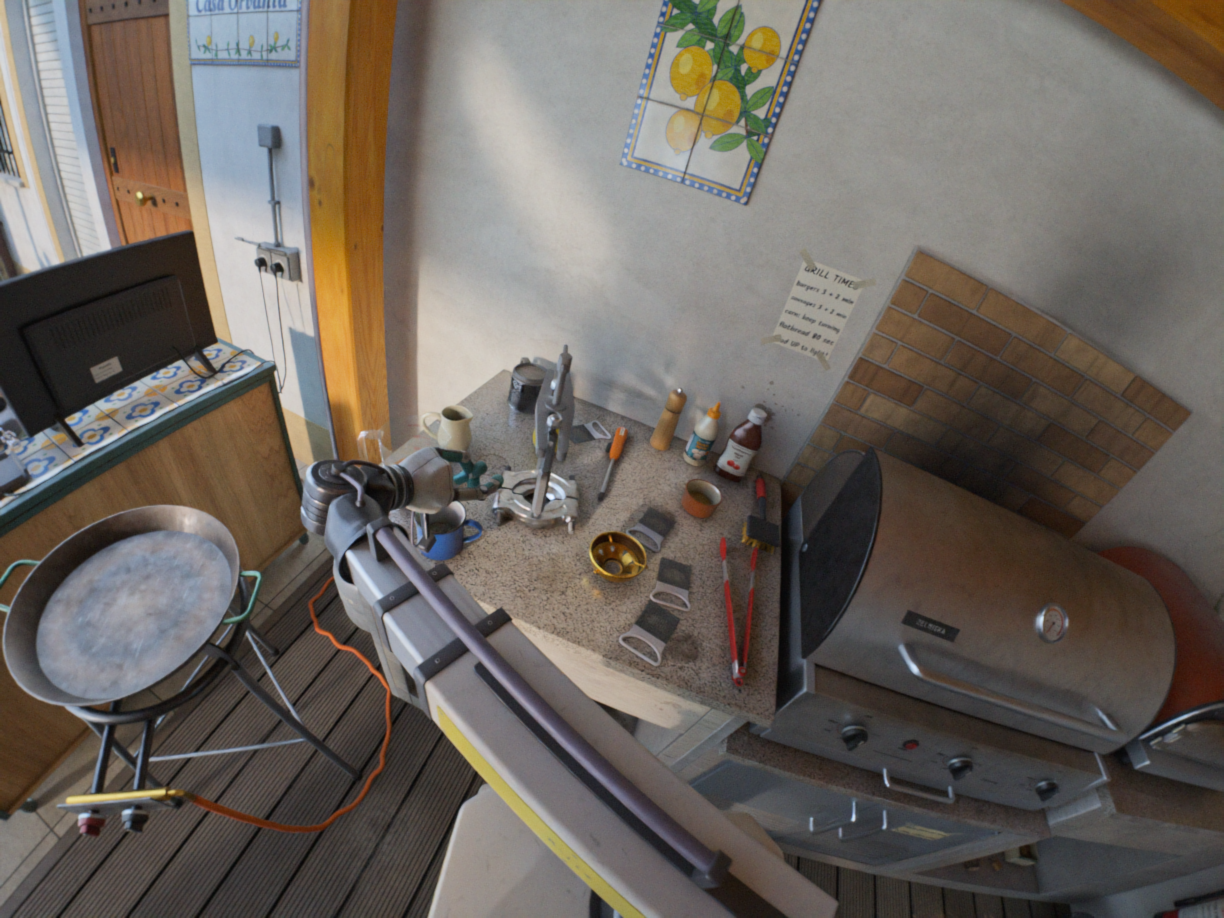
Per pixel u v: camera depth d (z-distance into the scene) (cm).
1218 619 71.9
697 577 85.3
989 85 60.4
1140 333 71.7
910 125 69.2
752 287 96.5
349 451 137.7
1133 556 89.4
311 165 85.3
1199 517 84.8
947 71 61.7
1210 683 57.6
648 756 30.9
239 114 102.9
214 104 102.5
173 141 121.4
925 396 94.3
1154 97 49.5
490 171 97.4
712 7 66.9
